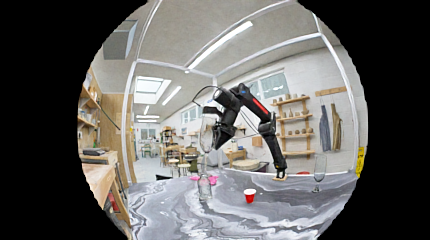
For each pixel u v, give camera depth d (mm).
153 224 240
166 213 339
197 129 4117
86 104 704
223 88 402
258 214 334
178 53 1733
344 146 1078
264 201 426
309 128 1535
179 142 5653
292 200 364
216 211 392
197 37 1407
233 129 371
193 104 4596
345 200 151
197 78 2863
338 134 1162
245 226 274
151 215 294
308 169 1616
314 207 245
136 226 188
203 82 3142
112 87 2027
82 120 500
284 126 2058
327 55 1147
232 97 417
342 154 1095
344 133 1095
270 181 652
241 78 2834
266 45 1622
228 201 477
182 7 730
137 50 530
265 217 304
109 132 1542
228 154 2373
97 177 334
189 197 522
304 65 1616
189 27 1149
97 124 1281
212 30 1286
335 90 1183
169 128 6528
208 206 435
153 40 1197
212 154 1903
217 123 443
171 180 776
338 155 1163
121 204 615
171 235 209
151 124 8511
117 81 1889
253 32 1322
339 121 1123
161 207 379
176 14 830
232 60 2179
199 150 4238
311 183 446
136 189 501
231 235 233
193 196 537
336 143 1156
